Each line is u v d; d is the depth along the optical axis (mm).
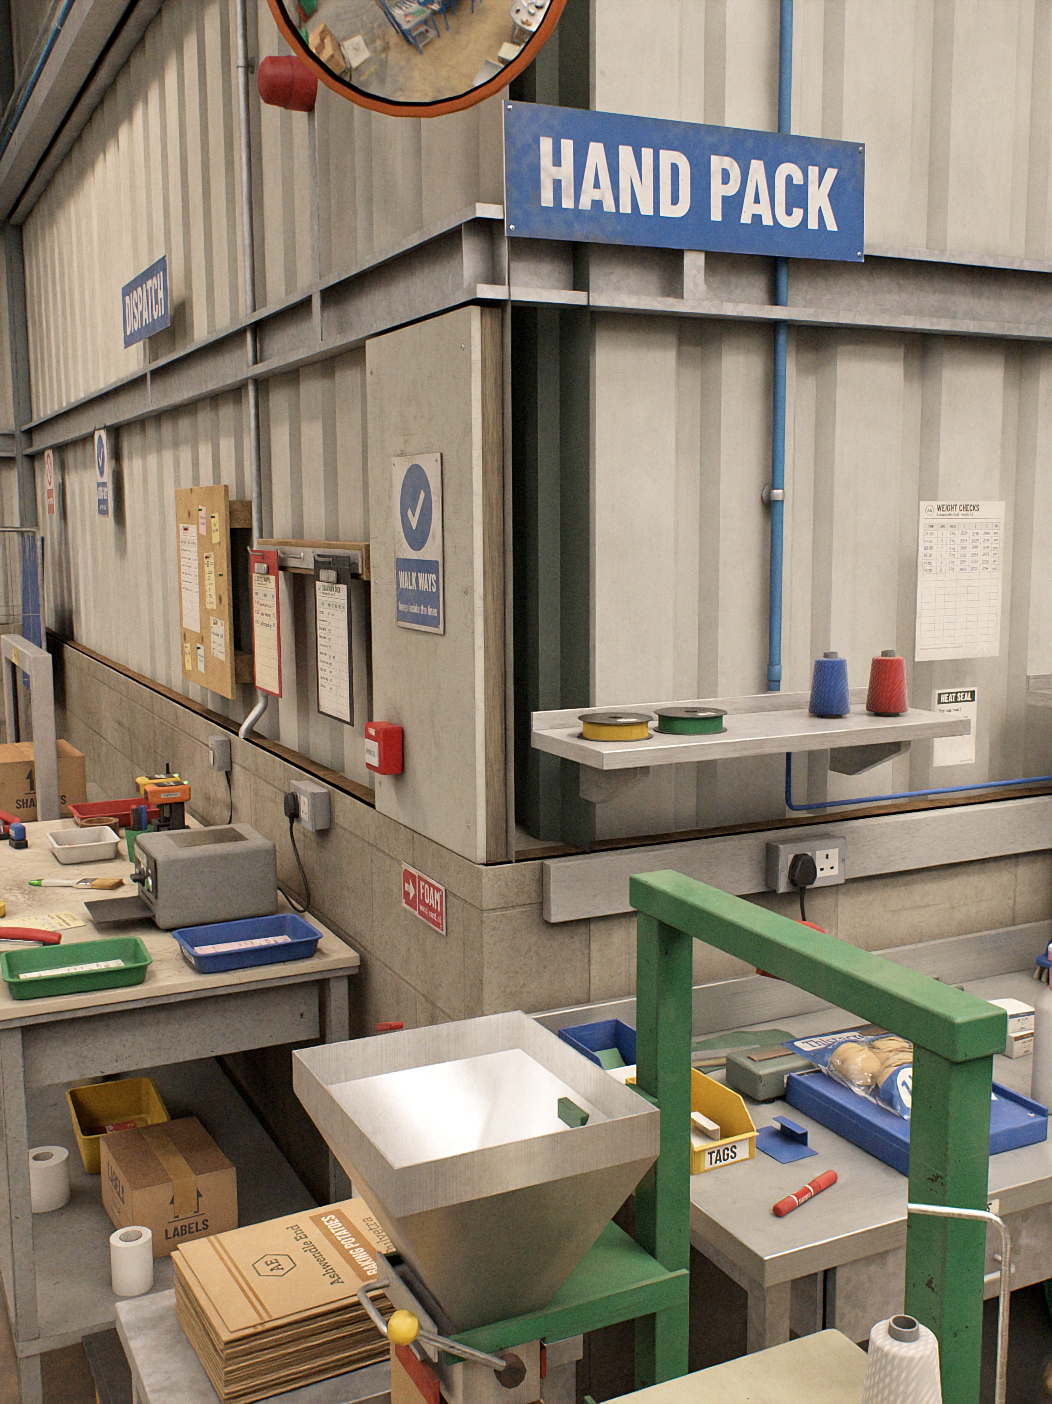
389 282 2604
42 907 3133
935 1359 1147
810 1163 1962
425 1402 1594
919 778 2751
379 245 2652
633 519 2378
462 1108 1732
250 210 3336
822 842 2471
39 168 6445
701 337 2427
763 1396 1253
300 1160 3350
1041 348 2740
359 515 2852
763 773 2564
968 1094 1211
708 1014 2449
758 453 2475
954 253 2546
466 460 2210
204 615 3803
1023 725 2842
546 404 2346
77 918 3034
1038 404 2754
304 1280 1918
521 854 2333
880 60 2491
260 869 3002
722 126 2295
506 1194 1409
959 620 2649
